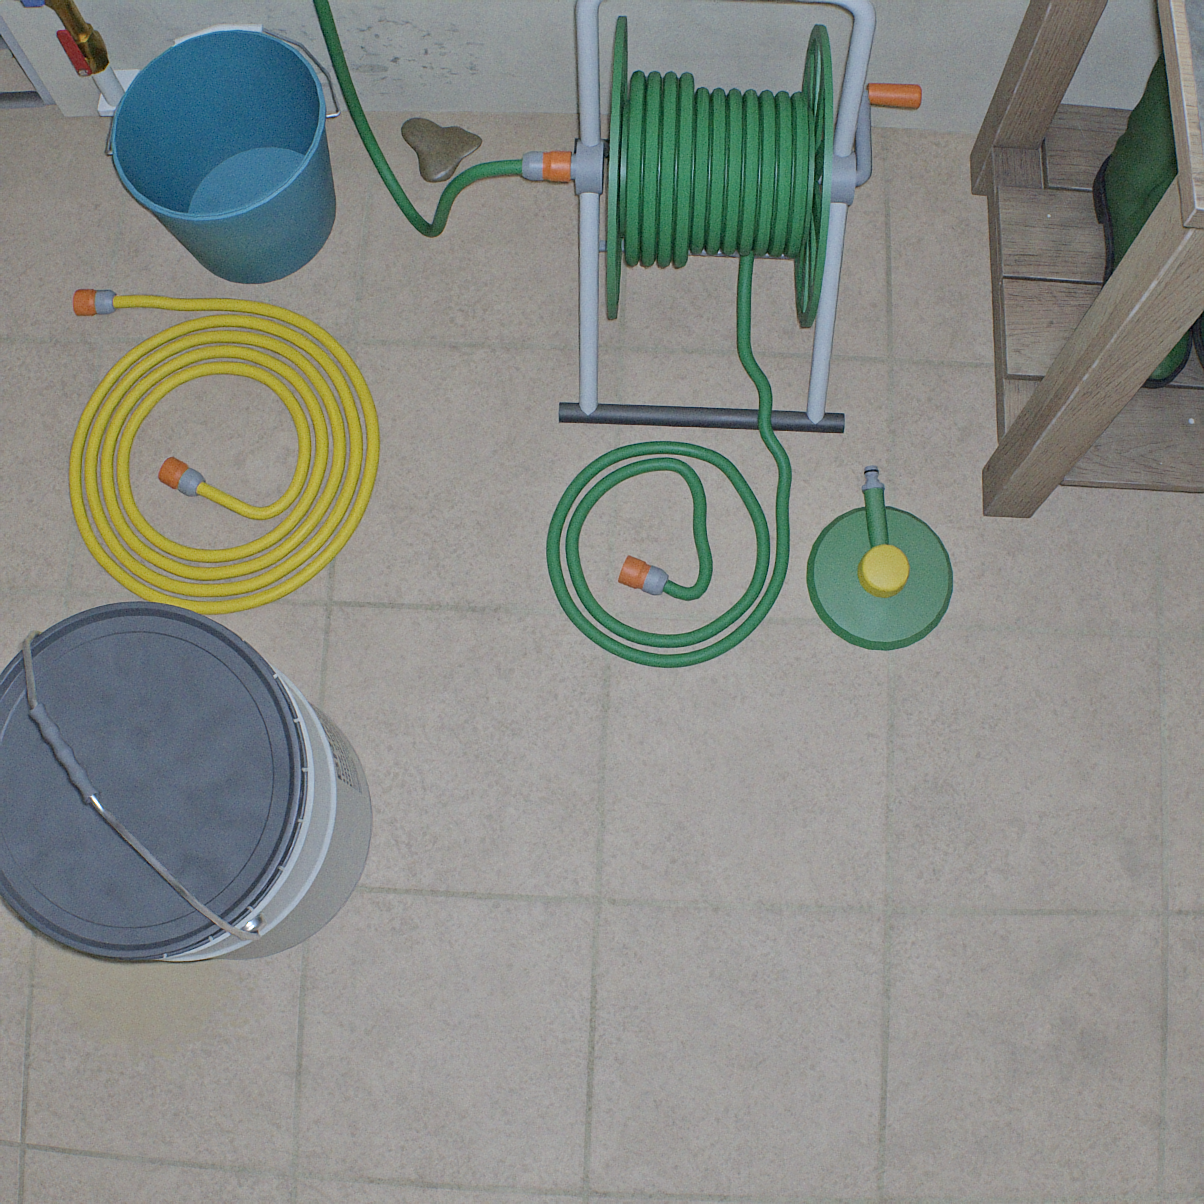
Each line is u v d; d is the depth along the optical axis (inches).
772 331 74.50
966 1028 67.16
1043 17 60.73
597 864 68.88
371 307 74.87
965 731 70.15
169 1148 65.99
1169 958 67.75
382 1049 67.05
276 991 67.61
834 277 67.16
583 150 63.78
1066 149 70.32
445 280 75.17
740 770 69.80
